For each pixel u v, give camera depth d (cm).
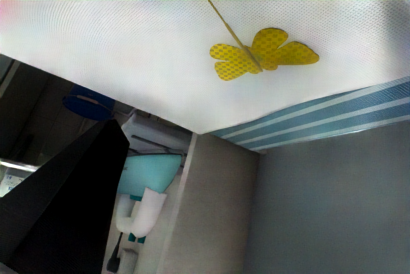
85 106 161.8
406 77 14.5
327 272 23.9
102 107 144.4
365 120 19.7
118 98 25.6
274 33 13.2
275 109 20.9
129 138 41.5
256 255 32.0
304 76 16.1
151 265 60.9
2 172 143.7
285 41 13.8
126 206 56.4
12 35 19.8
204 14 13.3
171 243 29.6
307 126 22.8
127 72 20.9
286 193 31.2
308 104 19.3
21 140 150.3
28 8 16.4
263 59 15.3
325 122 21.4
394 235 20.5
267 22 12.9
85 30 17.0
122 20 15.2
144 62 18.9
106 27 16.2
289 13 12.1
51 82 163.2
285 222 29.9
